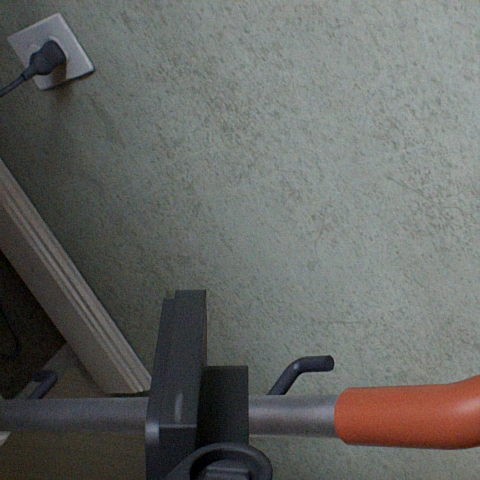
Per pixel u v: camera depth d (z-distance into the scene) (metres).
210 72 1.075
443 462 1.273
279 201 1.141
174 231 1.280
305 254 1.172
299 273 1.199
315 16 0.956
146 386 1.541
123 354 1.518
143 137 1.200
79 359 1.589
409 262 1.089
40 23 1.165
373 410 0.574
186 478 0.131
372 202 1.064
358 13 0.928
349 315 1.196
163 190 1.241
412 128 0.975
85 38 1.148
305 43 0.982
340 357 1.255
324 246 1.146
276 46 1.004
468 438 0.537
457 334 1.117
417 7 0.890
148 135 1.193
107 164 1.269
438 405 0.544
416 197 1.027
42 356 1.543
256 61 1.031
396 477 1.348
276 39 0.999
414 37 0.911
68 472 1.556
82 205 1.354
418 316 1.133
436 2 0.877
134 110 1.179
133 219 1.311
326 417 0.603
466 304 1.081
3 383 1.493
